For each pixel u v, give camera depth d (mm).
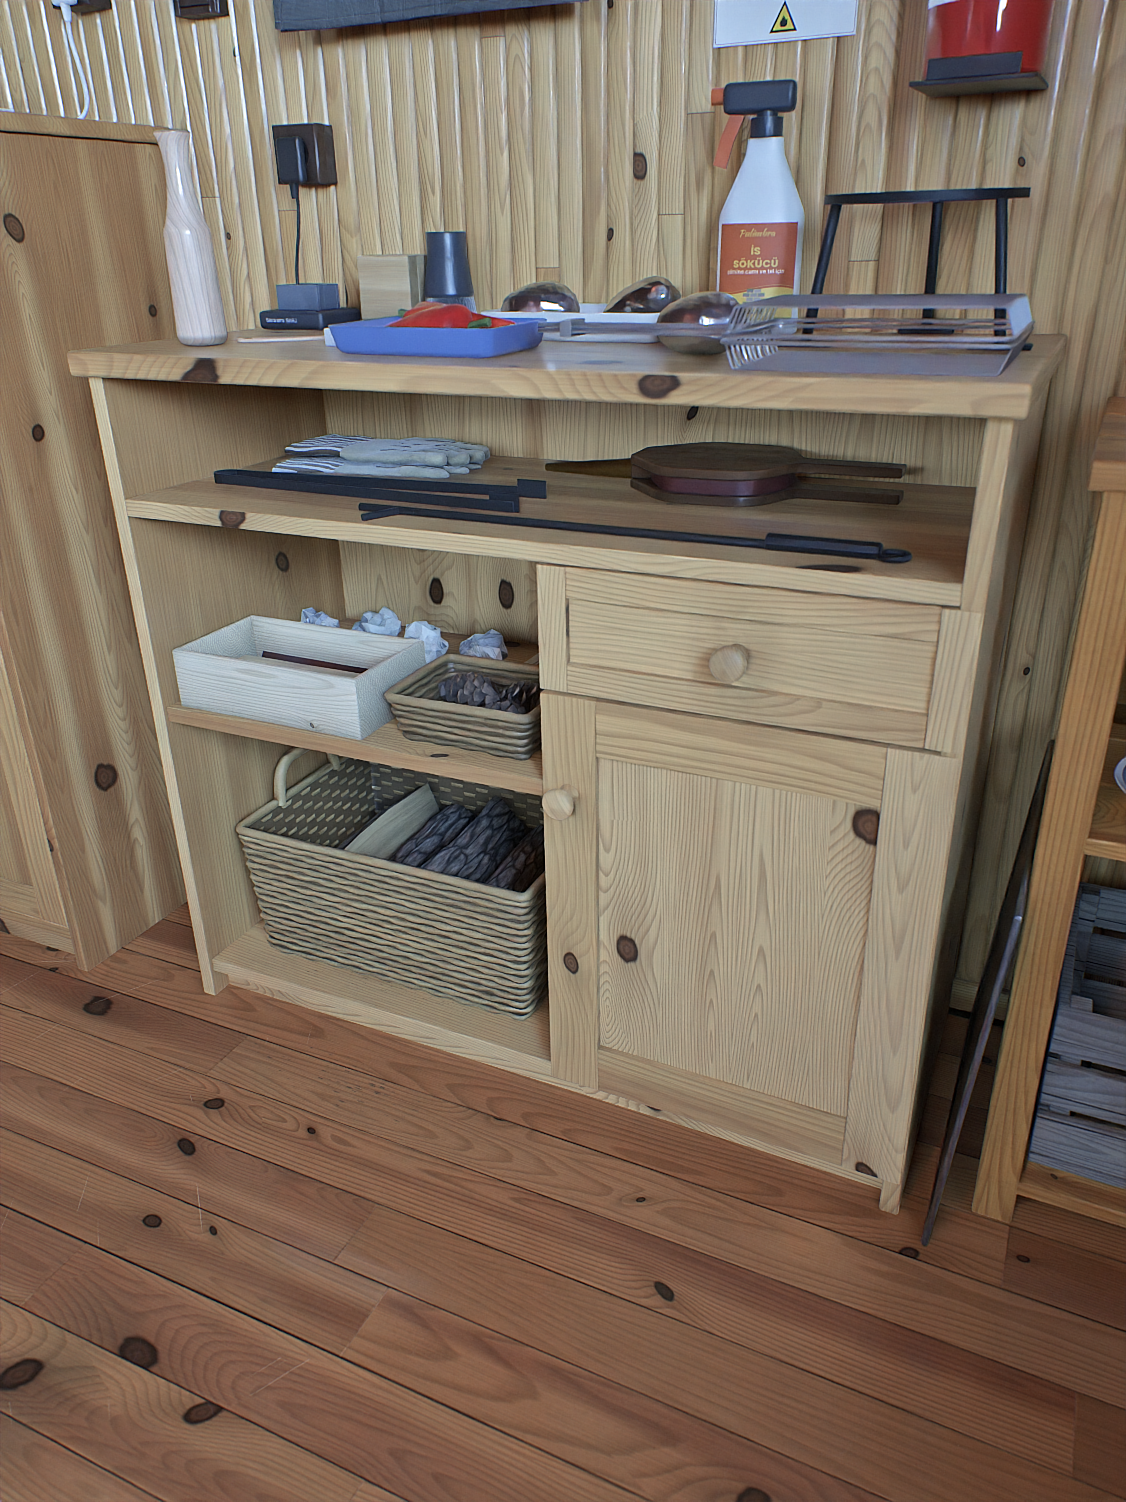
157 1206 1250
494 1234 1204
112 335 1501
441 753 1267
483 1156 1305
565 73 1290
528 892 1333
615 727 1127
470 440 1513
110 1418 1030
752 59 1204
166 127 1515
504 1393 1042
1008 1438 998
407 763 1273
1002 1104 1151
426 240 1362
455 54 1339
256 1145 1328
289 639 1478
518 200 1369
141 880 1715
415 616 1666
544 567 1091
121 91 1547
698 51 1223
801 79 1196
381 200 1446
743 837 1122
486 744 1250
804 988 1162
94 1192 1270
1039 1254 1170
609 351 1127
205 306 1234
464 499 1215
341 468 1421
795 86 1139
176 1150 1324
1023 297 951
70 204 1413
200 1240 1206
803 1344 1081
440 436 1530
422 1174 1282
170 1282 1160
